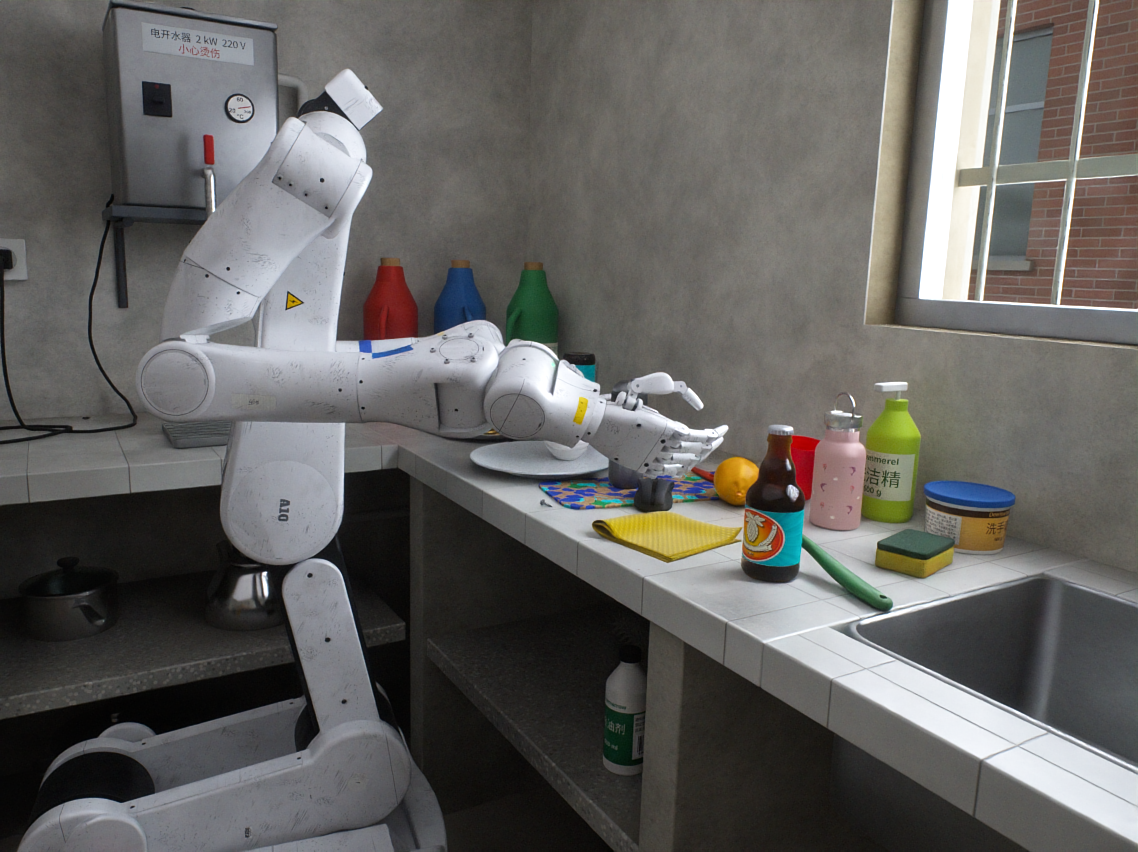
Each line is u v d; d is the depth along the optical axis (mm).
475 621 1865
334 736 1248
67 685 1569
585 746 1421
